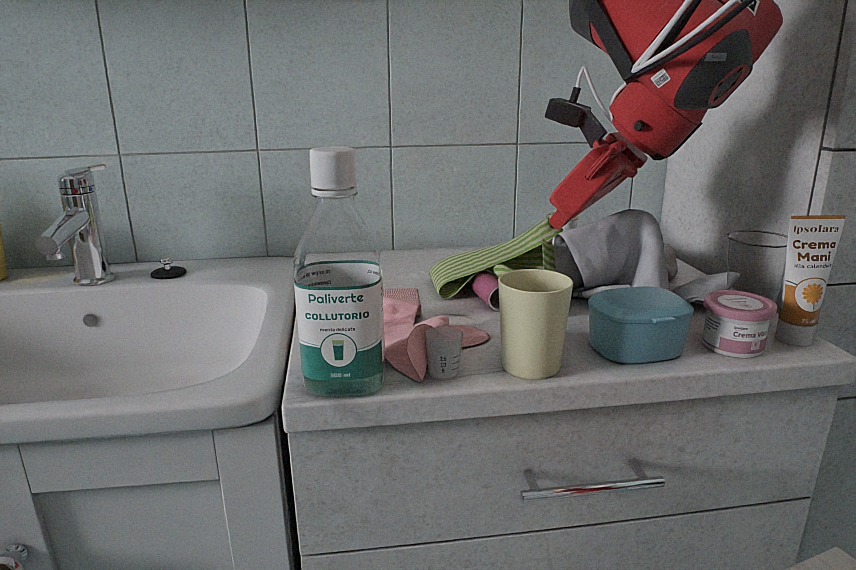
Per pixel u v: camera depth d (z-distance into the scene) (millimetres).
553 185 998
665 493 640
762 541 685
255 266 911
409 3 878
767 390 596
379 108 921
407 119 931
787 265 618
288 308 747
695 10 530
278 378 579
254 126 905
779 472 654
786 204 739
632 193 1022
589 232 719
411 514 603
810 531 853
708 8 530
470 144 958
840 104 649
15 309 819
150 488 570
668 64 544
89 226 815
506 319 560
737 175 830
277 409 578
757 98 780
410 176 961
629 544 657
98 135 877
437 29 895
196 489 578
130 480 556
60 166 884
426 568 628
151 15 837
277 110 901
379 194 963
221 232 948
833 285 724
